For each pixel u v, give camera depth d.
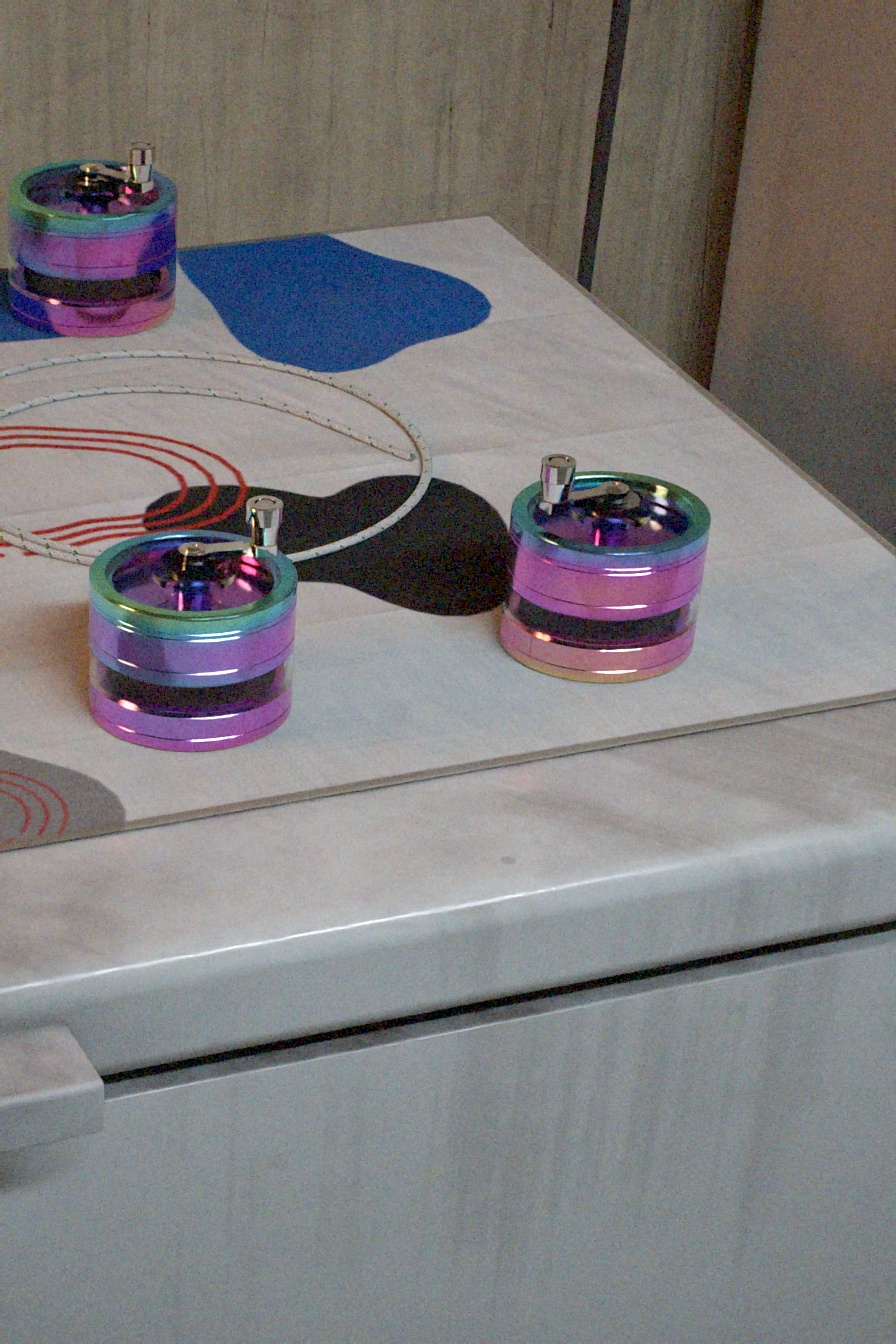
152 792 1.160
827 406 1.695
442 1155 1.194
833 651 1.257
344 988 1.118
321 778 1.172
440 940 1.120
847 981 1.212
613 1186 1.238
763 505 1.348
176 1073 1.130
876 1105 1.263
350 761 1.181
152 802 1.155
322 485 1.346
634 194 1.771
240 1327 1.213
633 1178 1.239
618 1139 1.222
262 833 1.145
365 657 1.239
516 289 1.503
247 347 1.445
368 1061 1.150
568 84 1.714
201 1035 1.108
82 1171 1.134
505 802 1.167
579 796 1.172
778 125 1.673
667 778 1.183
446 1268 1.234
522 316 1.481
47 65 1.604
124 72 1.621
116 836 1.139
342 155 1.693
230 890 1.116
